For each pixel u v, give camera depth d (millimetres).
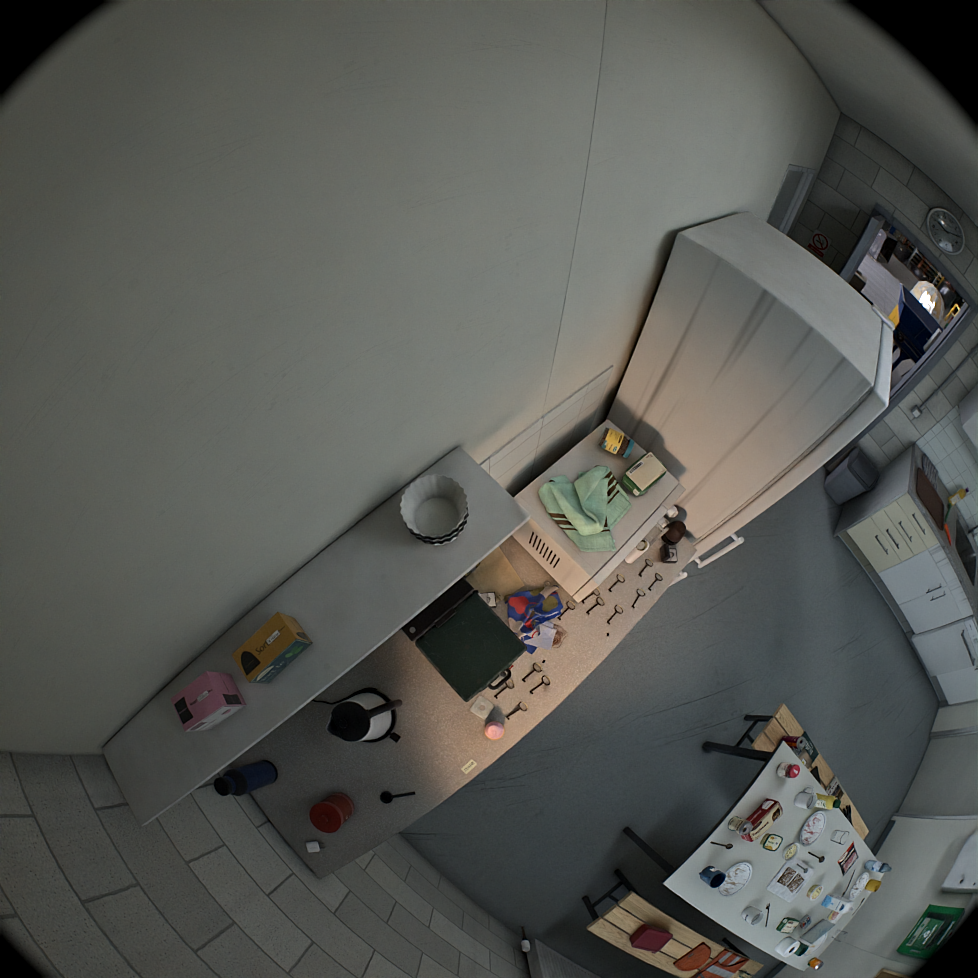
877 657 1883
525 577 1341
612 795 1743
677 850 1549
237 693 624
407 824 1006
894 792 1339
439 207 369
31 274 115
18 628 259
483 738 1129
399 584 728
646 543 1194
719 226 744
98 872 272
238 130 166
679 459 1235
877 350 582
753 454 953
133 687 545
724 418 970
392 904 1042
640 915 1090
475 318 575
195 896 453
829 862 828
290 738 1114
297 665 664
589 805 1727
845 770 1569
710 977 761
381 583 729
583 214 524
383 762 1094
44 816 251
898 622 1967
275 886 715
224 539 524
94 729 496
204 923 393
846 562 2219
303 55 135
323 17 105
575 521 1097
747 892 874
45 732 361
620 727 1904
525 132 331
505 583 1332
